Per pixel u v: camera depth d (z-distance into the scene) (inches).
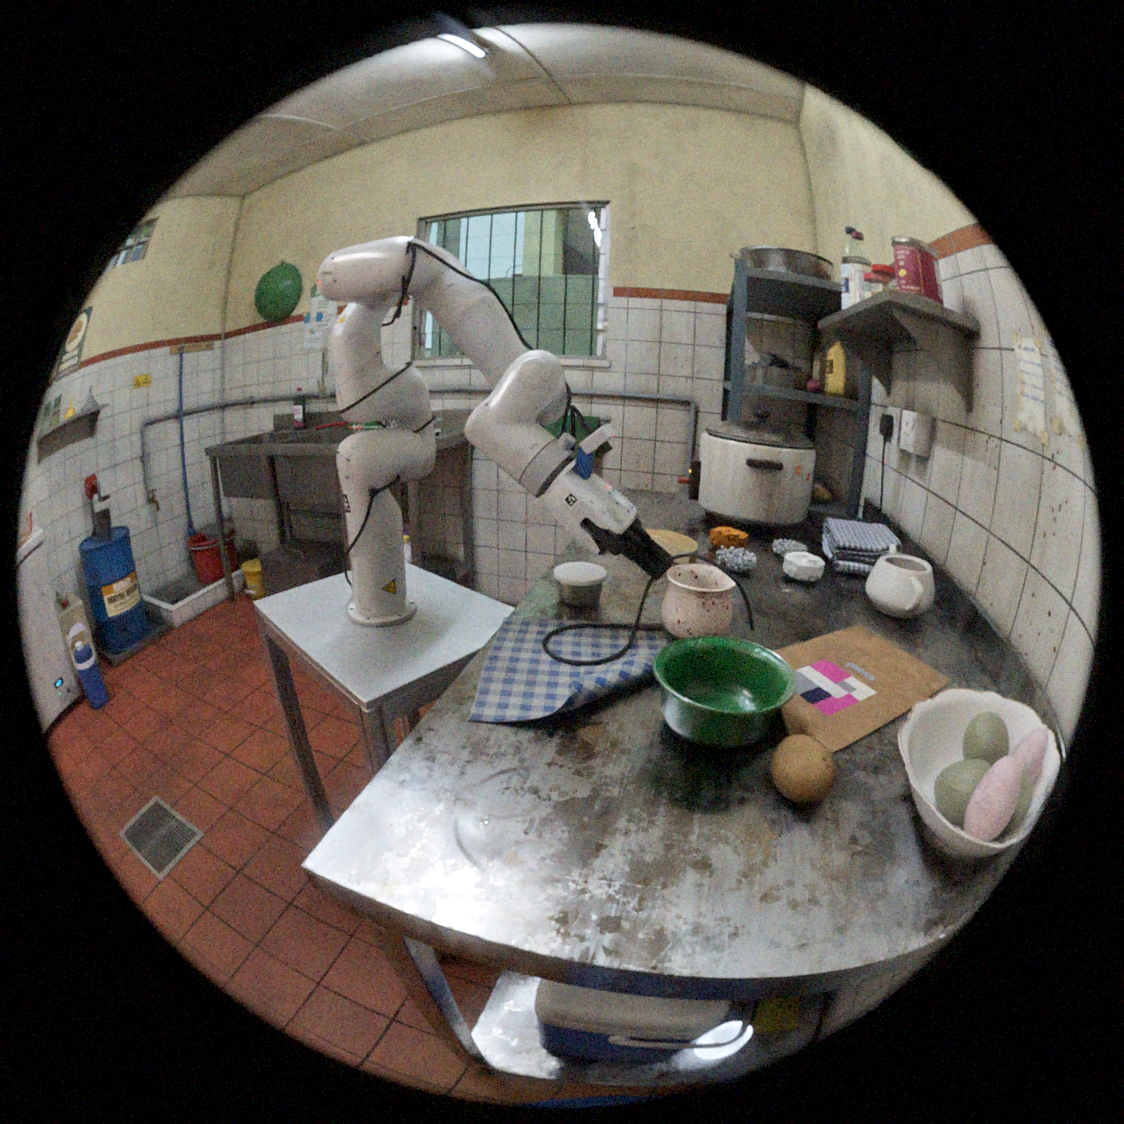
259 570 105.16
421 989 15.06
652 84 59.81
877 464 49.08
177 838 43.63
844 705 20.51
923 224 27.09
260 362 109.74
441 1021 16.83
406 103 65.90
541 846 14.17
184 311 93.44
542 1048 23.77
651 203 78.23
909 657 24.05
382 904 11.60
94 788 43.24
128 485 90.04
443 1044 27.78
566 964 10.46
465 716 20.12
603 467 97.66
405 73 50.53
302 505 119.28
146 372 87.56
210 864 41.88
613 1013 18.02
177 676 75.95
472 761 17.67
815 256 50.02
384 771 16.76
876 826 13.74
